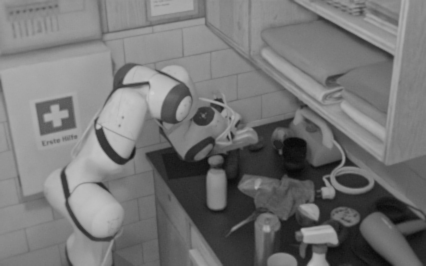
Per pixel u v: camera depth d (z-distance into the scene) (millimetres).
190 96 1624
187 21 2117
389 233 1722
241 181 2095
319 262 1481
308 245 1810
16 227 2182
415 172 1897
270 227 1623
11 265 2239
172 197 2149
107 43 2032
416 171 1891
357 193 2023
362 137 1440
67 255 1637
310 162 2181
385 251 1711
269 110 2424
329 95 1577
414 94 1311
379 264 1735
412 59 1266
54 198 1570
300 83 1639
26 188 1992
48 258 2292
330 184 2075
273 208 1938
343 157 2111
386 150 1359
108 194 1536
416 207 1928
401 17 1224
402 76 1275
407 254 1676
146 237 2439
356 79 1487
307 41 1722
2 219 2146
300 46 1691
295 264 1605
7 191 2109
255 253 1682
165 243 2368
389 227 1737
